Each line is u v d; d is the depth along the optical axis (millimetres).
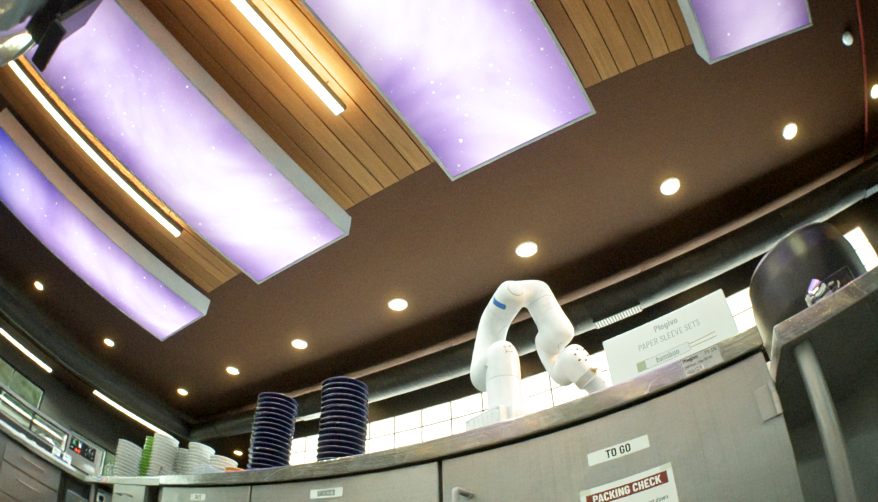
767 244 3049
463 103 2320
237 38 2204
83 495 2376
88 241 2868
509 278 3732
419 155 2872
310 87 2489
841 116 2503
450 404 4525
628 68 2432
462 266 3617
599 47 2346
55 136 2424
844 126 2566
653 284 3415
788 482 447
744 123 2668
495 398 1013
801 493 421
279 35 2103
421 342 4336
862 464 702
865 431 750
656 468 594
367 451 4697
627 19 2203
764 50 2238
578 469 666
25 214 2587
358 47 2066
